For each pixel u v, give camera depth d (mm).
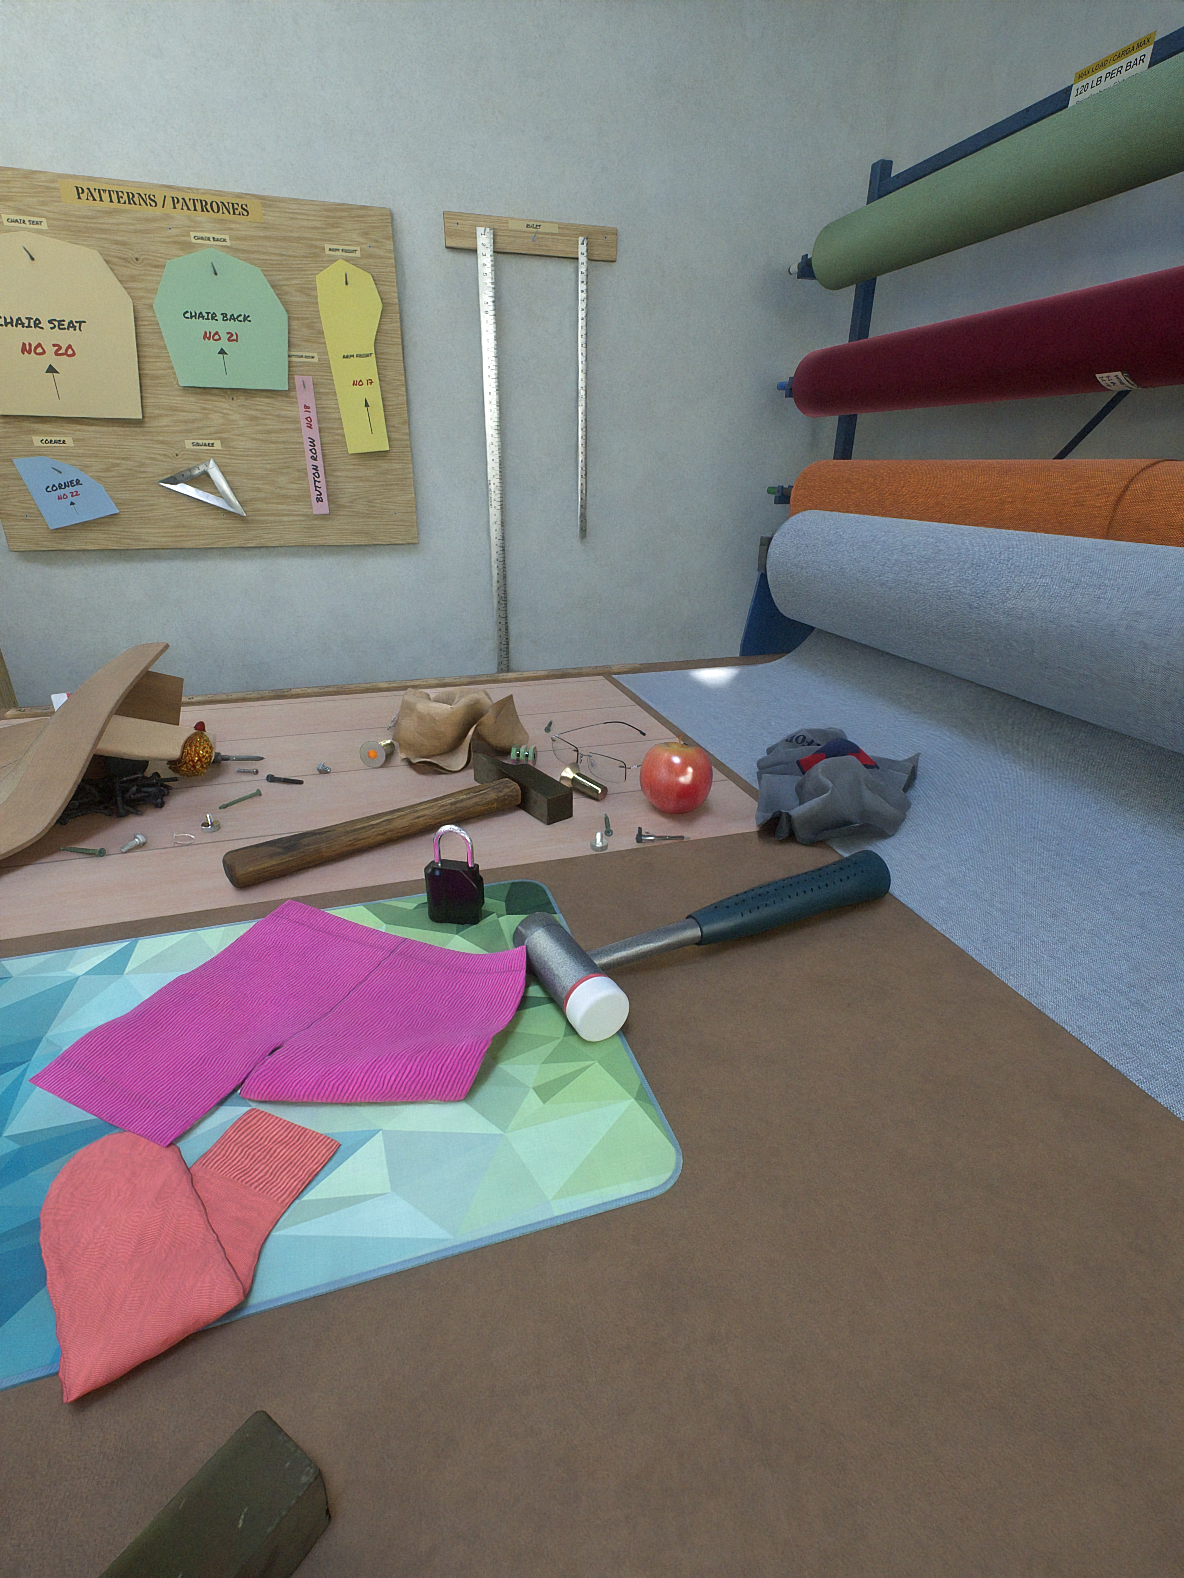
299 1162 373
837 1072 436
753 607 1334
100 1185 362
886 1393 288
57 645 2470
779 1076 433
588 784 777
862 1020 476
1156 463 1501
